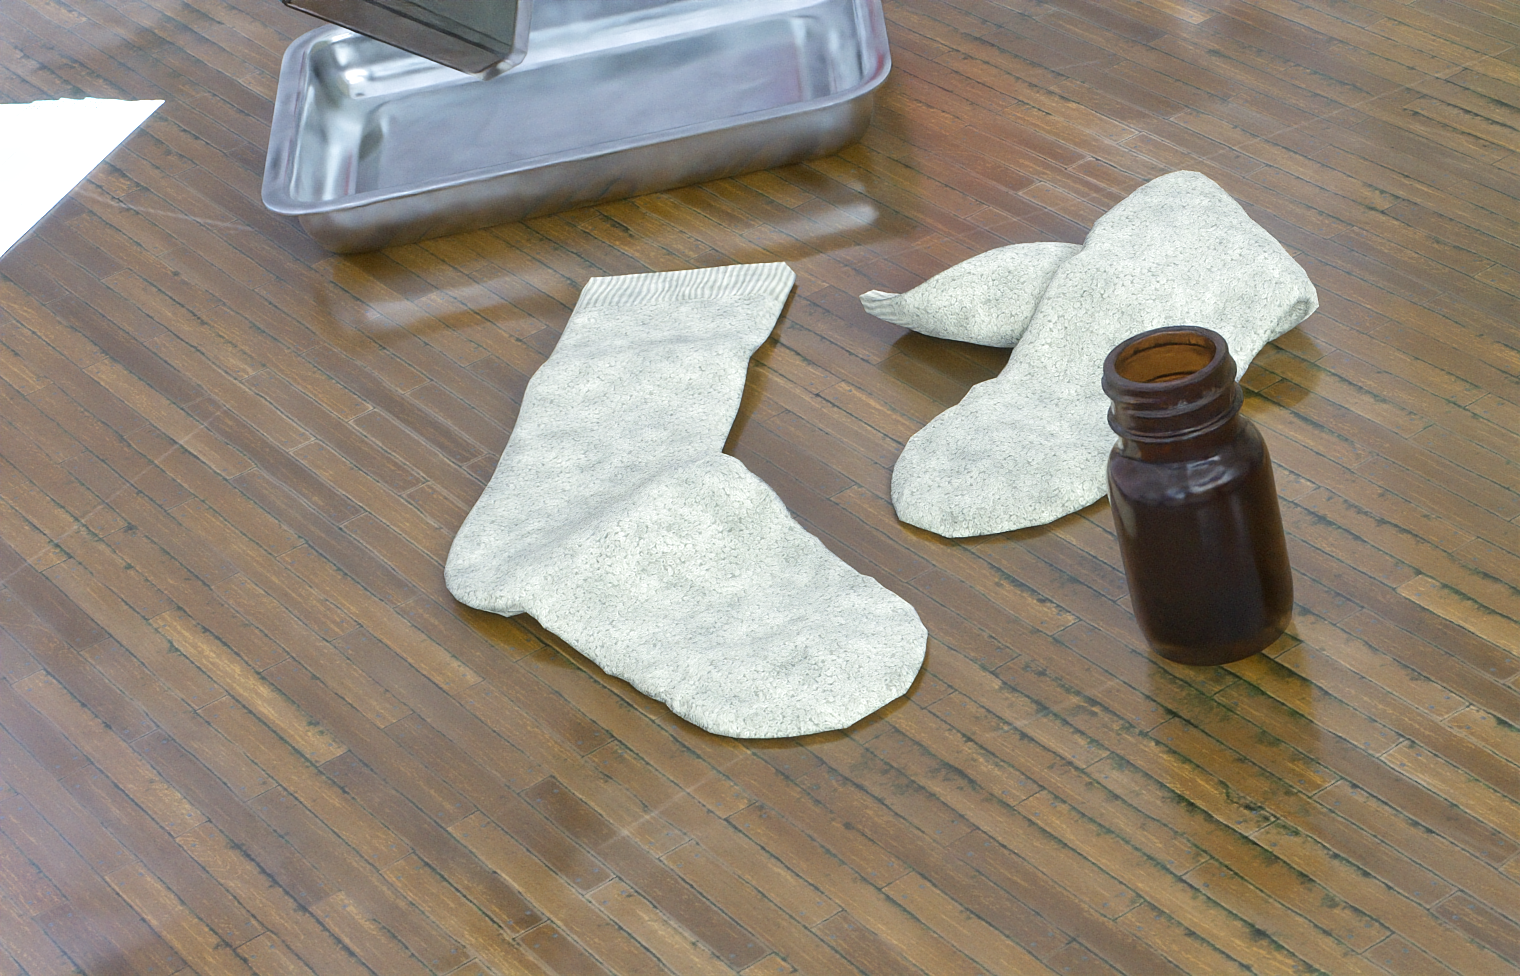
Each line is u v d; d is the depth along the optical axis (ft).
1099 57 4.591
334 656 3.717
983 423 3.819
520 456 3.938
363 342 4.269
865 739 3.452
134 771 3.601
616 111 4.622
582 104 4.655
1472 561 3.539
